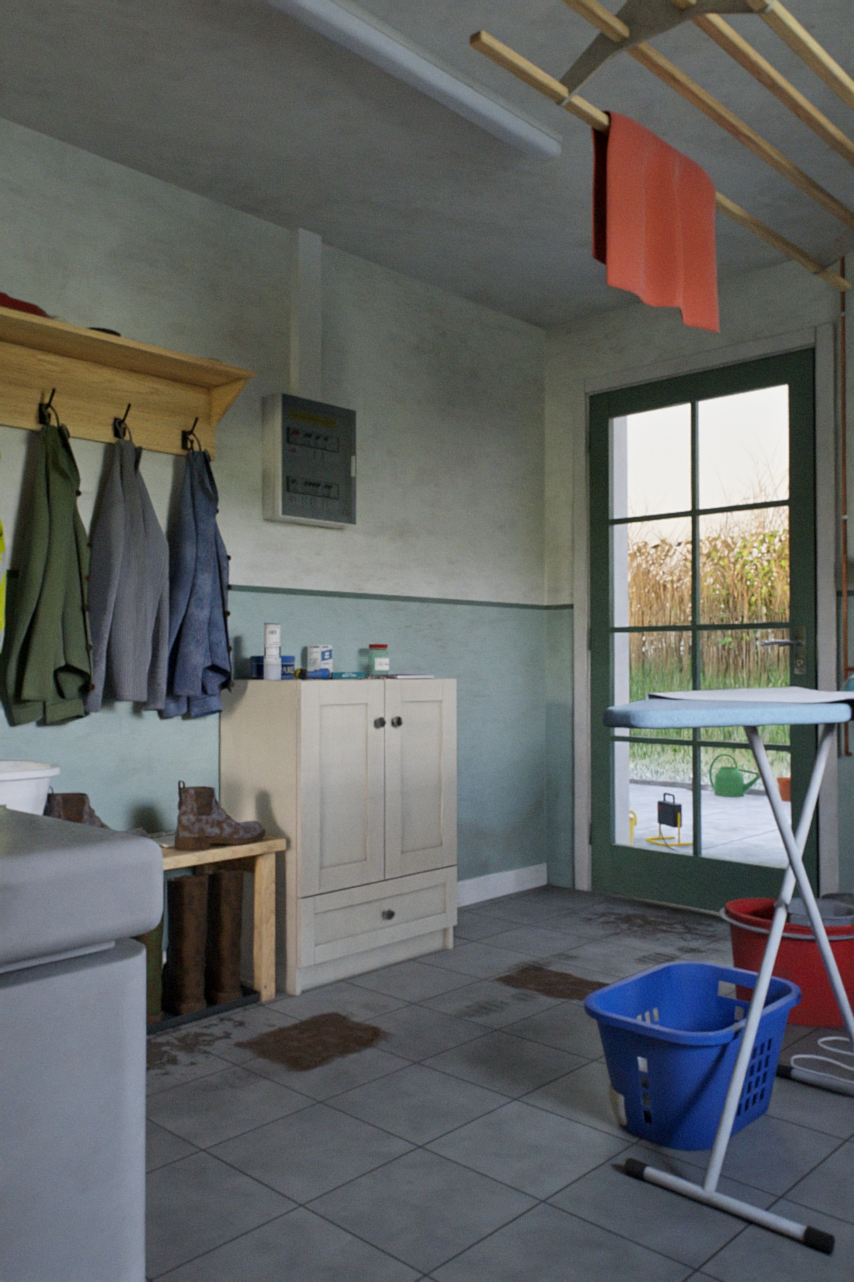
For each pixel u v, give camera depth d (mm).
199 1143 2039
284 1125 2117
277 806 3007
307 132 2813
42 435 2713
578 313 4270
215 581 3035
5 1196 523
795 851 1930
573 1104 2216
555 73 2534
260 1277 1594
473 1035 2627
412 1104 2217
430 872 3324
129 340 2759
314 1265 1626
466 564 4082
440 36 2384
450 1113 2172
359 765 3114
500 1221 1753
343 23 2242
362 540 3673
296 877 2946
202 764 3171
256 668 3193
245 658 3294
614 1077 2085
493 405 4217
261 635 3341
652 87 2596
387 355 3776
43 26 2346
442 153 2930
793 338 3692
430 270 3801
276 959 3002
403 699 3244
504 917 3844
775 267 3758
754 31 2368
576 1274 1601
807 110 1933
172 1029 2674
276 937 3003
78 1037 553
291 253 3443
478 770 4119
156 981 2669
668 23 1654
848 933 2678
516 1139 2054
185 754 3127
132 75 2541
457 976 3121
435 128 2793
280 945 2990
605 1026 2077
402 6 2275
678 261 1985
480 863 4121
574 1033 2640
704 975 2386
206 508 3041
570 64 2496
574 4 1620
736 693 2197
